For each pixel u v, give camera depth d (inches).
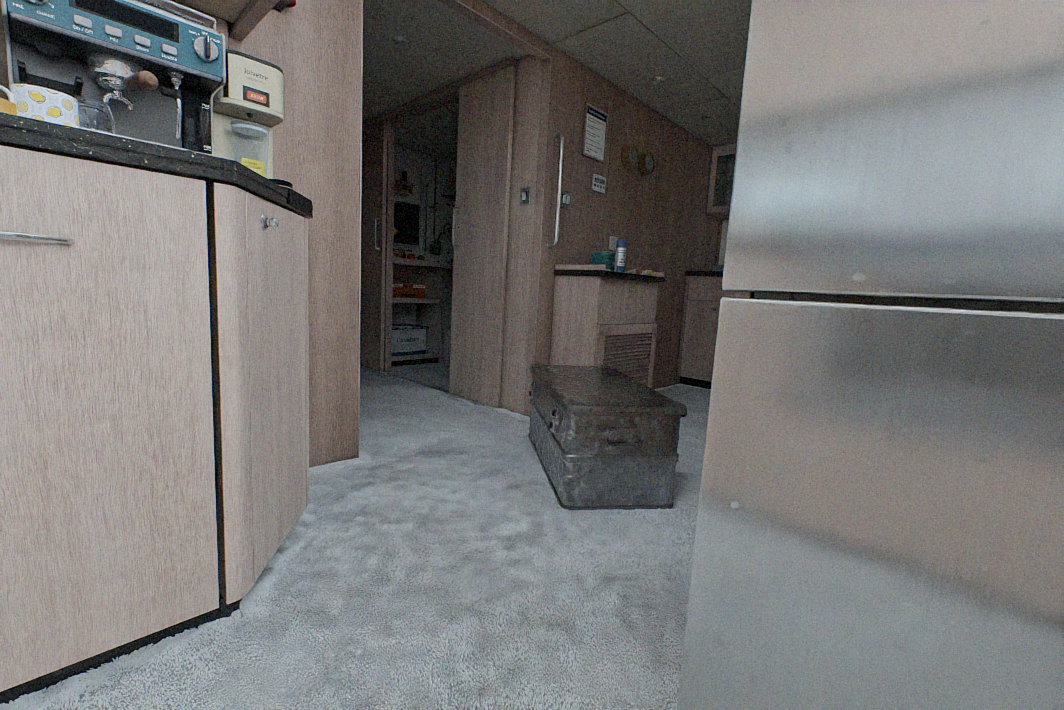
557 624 38.90
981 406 16.54
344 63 64.13
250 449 37.55
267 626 37.04
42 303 27.28
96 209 28.41
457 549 49.36
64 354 28.21
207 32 40.40
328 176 64.51
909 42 17.35
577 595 42.92
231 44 54.74
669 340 142.97
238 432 35.69
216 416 35.54
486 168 104.66
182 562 34.01
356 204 67.82
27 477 27.74
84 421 29.24
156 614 33.27
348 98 65.11
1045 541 15.65
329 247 65.83
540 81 94.33
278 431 43.45
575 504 59.78
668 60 95.39
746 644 22.71
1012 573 16.23
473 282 109.92
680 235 139.52
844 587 19.74
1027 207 15.52
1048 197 15.19
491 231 104.64
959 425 16.97
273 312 41.28
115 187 28.90
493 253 104.58
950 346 17.02
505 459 76.24
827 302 19.69
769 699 22.10
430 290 169.76
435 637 36.68
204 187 32.13
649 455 60.16
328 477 65.37
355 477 65.76
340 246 66.92
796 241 20.28
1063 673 15.53
